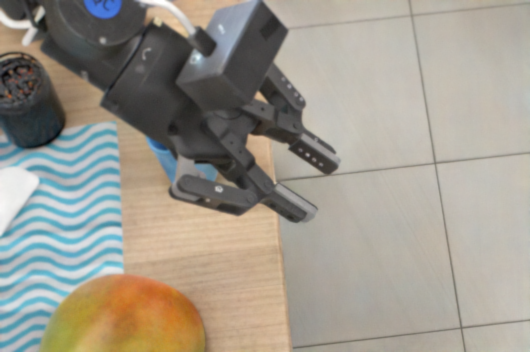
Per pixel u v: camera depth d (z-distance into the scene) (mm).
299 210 887
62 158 1220
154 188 1208
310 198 2177
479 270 2123
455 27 2313
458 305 2100
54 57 823
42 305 1160
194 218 1195
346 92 2259
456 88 2262
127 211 1199
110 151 1222
